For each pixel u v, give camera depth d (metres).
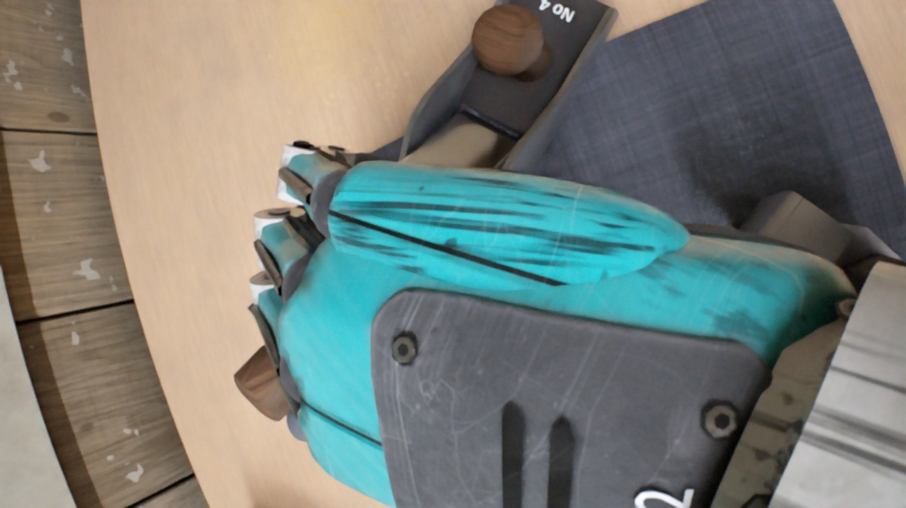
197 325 0.418
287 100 0.354
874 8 0.207
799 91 0.229
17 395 0.338
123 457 0.423
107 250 0.481
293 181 0.074
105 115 0.452
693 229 0.053
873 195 0.219
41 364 0.380
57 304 0.412
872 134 0.215
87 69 0.503
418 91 0.314
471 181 0.056
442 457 0.053
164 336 0.440
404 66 0.316
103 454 0.406
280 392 0.219
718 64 0.244
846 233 0.146
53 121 0.451
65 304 0.420
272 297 0.094
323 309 0.060
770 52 0.232
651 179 0.265
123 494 0.408
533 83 0.276
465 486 0.053
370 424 0.061
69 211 0.449
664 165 0.261
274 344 0.084
